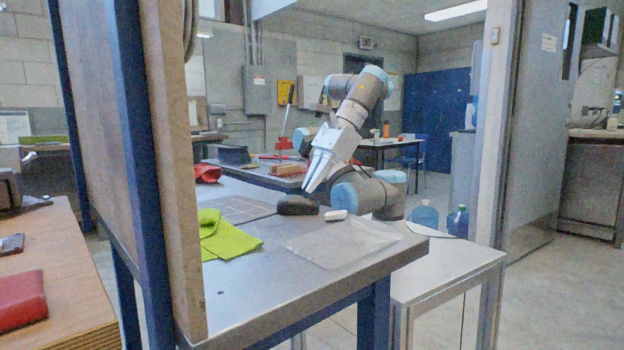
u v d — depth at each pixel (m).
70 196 3.299
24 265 0.492
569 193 2.898
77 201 3.342
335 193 0.829
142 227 0.319
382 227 0.625
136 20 0.292
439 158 6.061
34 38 2.965
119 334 0.360
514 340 1.619
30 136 2.756
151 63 0.286
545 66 2.237
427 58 6.457
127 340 1.038
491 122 2.178
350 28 5.382
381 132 6.241
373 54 5.816
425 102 6.121
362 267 0.465
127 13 0.286
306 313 0.404
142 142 0.308
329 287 0.424
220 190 0.961
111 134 0.489
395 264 0.514
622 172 2.613
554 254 2.568
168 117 0.271
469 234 2.398
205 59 3.942
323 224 0.648
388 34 5.994
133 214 0.340
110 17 0.295
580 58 3.251
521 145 2.205
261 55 4.407
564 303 1.919
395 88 6.342
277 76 4.610
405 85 6.396
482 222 2.315
